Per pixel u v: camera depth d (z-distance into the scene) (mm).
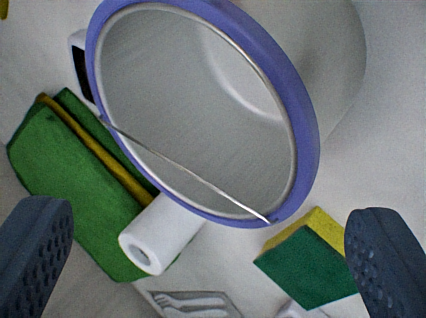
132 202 367
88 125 382
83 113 379
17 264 84
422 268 87
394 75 201
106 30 173
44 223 95
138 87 222
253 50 135
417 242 96
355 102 221
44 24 346
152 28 211
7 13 368
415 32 184
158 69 231
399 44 191
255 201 201
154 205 330
